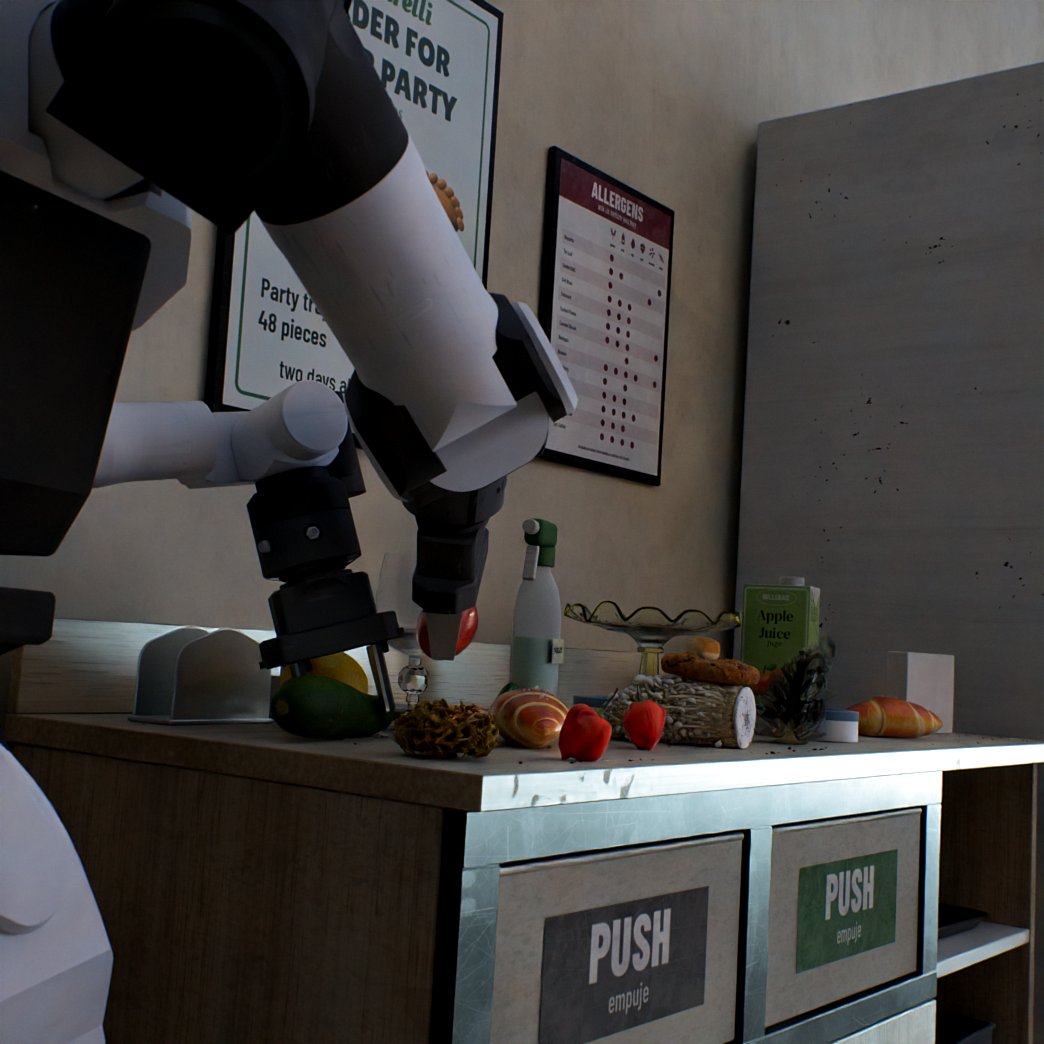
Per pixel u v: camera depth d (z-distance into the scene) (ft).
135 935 3.728
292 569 3.908
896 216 7.418
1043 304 6.894
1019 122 7.070
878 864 4.913
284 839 3.427
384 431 2.592
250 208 2.124
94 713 4.372
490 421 2.737
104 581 4.565
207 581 4.902
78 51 2.178
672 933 3.814
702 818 3.913
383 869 3.219
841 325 7.542
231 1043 3.461
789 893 4.374
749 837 4.140
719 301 7.814
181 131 2.018
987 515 6.948
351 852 3.286
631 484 7.083
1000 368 6.989
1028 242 6.974
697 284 7.622
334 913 3.298
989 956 5.944
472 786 3.073
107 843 3.843
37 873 2.419
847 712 5.212
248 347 4.996
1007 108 7.116
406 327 2.429
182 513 4.818
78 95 2.011
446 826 3.119
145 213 2.401
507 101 6.289
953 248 7.206
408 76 5.689
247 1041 3.428
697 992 3.916
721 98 7.842
